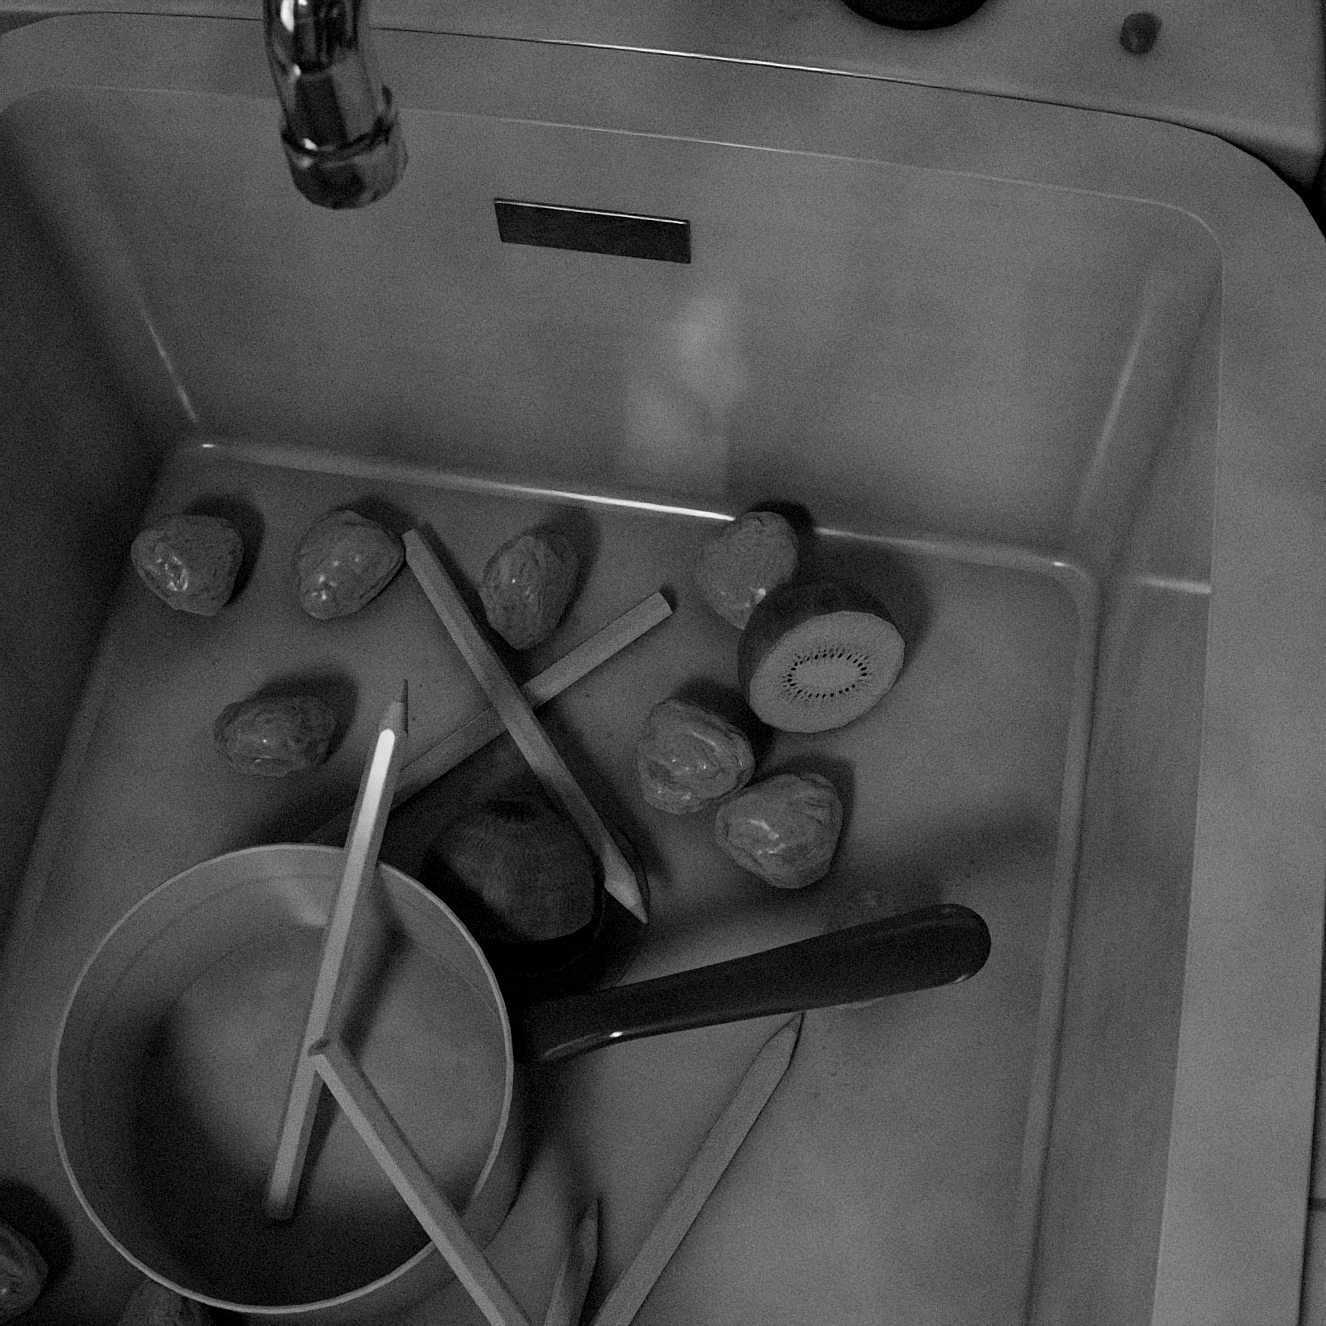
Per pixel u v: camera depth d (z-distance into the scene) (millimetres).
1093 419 596
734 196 530
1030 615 661
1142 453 591
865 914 573
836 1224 563
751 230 542
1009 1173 571
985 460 626
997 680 649
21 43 530
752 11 534
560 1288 543
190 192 561
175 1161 562
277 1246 551
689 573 667
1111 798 561
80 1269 548
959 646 655
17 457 567
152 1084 573
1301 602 447
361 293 596
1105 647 630
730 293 569
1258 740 430
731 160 516
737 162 517
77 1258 550
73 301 589
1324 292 491
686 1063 586
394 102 313
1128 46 529
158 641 651
